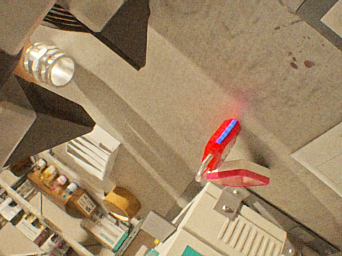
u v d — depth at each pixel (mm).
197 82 325
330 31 197
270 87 276
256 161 359
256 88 287
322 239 386
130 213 647
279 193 376
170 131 416
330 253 386
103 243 2048
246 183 354
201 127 374
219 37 270
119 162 583
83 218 2025
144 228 498
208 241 379
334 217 346
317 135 282
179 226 406
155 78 359
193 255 359
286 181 353
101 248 2143
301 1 207
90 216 2049
